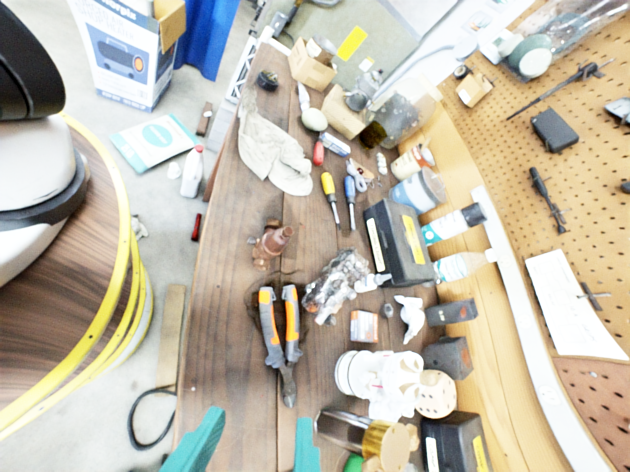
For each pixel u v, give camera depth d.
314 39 0.655
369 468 0.195
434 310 0.584
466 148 0.717
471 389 0.518
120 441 0.684
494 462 0.425
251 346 0.318
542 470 0.373
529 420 0.400
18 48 0.146
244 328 0.324
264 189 0.456
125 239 0.314
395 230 0.527
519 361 0.449
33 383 0.198
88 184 0.304
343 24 0.926
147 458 0.703
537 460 0.379
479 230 0.627
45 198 0.216
